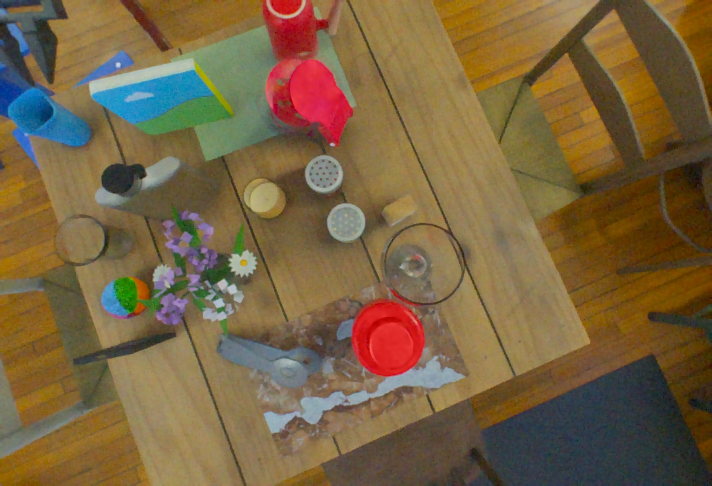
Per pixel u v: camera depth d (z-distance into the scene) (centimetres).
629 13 70.4
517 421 134.6
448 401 63.3
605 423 134.6
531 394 136.0
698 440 134.6
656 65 69.6
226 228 65.9
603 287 139.5
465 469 91.0
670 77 68.2
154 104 57.3
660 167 75.3
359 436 62.8
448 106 68.0
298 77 51.8
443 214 66.4
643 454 133.7
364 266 65.3
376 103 68.0
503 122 98.7
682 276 139.9
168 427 62.8
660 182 113.3
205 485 62.0
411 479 90.9
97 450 133.9
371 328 51.9
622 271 137.2
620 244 140.9
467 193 66.5
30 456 133.7
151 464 62.3
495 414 135.3
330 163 57.8
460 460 91.3
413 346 48.8
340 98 57.9
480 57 147.5
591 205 142.3
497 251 65.6
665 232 141.4
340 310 64.5
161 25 148.4
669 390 135.7
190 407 63.1
